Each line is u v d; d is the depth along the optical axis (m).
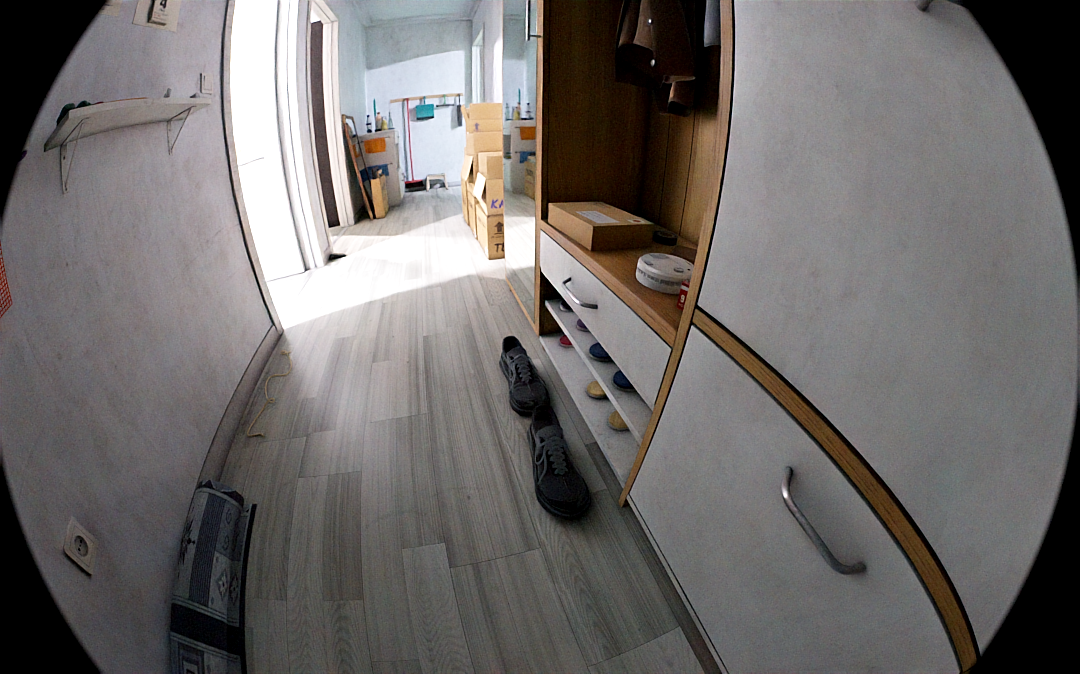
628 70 0.613
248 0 0.660
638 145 0.843
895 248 0.135
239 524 0.530
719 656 0.330
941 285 0.102
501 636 0.445
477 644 0.429
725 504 0.357
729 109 0.250
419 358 1.121
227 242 0.830
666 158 0.785
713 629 0.356
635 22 0.494
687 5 0.421
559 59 0.651
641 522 0.589
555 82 0.687
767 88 0.196
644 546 0.595
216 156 0.681
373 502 0.666
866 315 0.172
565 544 0.609
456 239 2.220
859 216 0.160
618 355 0.604
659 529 0.523
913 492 0.120
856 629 0.127
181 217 0.553
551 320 1.103
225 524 0.462
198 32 0.313
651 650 0.406
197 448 0.568
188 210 0.583
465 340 1.213
